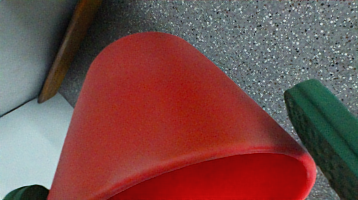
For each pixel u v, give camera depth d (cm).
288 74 23.6
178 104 8.0
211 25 24.8
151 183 15.9
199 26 25.5
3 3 20.3
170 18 26.7
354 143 5.6
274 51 23.2
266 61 24.0
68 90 43.6
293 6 20.5
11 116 39.2
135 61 10.8
